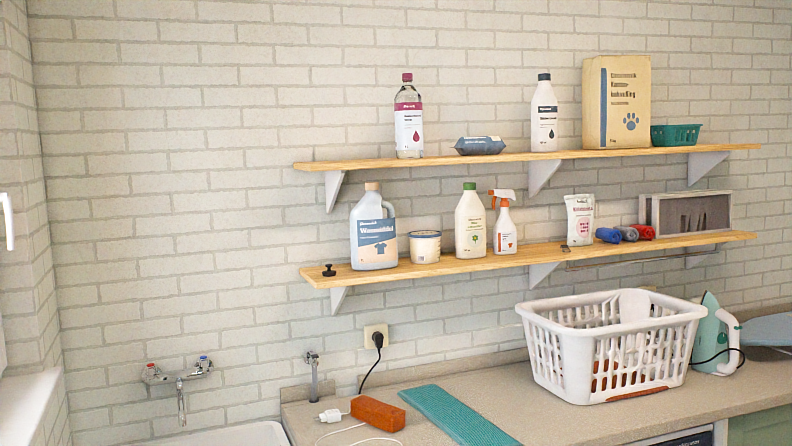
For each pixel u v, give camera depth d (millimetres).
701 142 2583
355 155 2074
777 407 2049
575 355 1925
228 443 1970
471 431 1803
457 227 2088
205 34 1873
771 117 2703
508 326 2352
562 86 2323
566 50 2312
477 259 2086
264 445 2009
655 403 1969
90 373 1862
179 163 1886
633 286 2539
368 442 1779
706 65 2549
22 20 1643
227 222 1953
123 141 1826
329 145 2040
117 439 1908
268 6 1927
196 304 1947
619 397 2001
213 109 1903
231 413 2022
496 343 2342
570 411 1933
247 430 1988
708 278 2676
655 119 2488
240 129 1937
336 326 2115
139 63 1819
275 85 1960
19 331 1517
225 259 1963
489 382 2181
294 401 2075
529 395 2062
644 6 2412
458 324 2277
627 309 2357
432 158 1932
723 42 2567
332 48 2010
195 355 1963
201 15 1863
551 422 1864
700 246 2540
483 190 2254
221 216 1945
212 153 1916
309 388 2088
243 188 1959
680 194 2376
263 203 1986
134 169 1844
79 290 1827
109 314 1863
